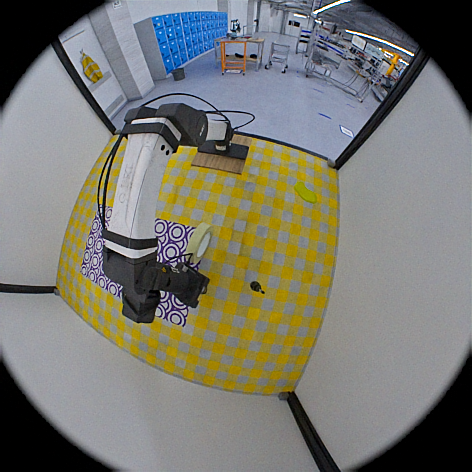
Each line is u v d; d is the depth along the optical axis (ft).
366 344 0.675
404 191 0.657
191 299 0.981
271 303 1.423
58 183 1.231
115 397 0.532
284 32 20.236
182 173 1.744
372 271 0.917
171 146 0.570
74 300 1.340
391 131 0.701
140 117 0.474
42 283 1.062
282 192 1.689
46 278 1.162
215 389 1.167
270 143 1.863
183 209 1.637
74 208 1.665
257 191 1.688
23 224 0.698
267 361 1.271
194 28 4.895
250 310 1.408
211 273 1.489
